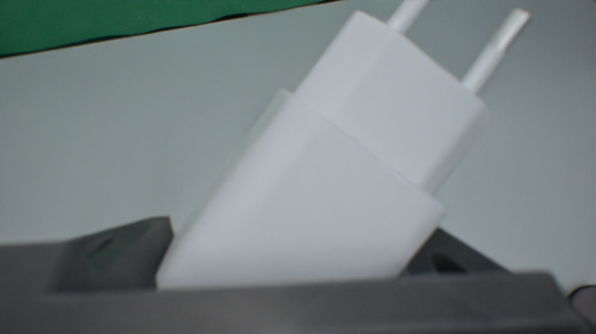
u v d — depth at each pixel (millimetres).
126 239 85
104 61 653
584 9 805
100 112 588
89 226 481
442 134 87
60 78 626
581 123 618
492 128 604
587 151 585
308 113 79
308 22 740
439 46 715
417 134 87
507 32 90
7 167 525
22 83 616
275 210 81
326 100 85
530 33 750
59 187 511
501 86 660
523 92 654
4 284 54
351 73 84
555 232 504
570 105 640
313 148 79
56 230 476
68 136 559
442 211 85
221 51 681
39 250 58
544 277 52
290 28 727
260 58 675
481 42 727
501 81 667
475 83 91
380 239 83
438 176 91
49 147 547
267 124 85
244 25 726
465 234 497
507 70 684
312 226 82
